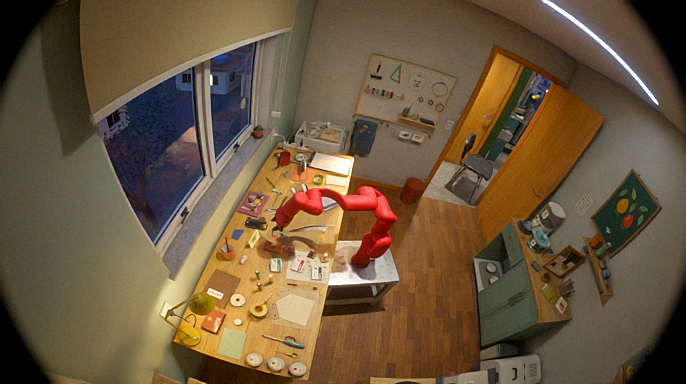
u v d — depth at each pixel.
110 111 0.388
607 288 1.024
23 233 0.225
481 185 3.787
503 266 2.517
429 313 2.089
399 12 1.789
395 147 2.841
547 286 1.514
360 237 2.623
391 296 2.177
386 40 2.010
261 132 1.748
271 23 1.045
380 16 1.845
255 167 1.898
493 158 4.482
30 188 0.245
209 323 1.045
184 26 0.503
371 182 3.236
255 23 0.893
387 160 2.982
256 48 1.372
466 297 2.263
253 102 1.672
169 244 1.034
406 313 2.065
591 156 1.562
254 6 0.805
